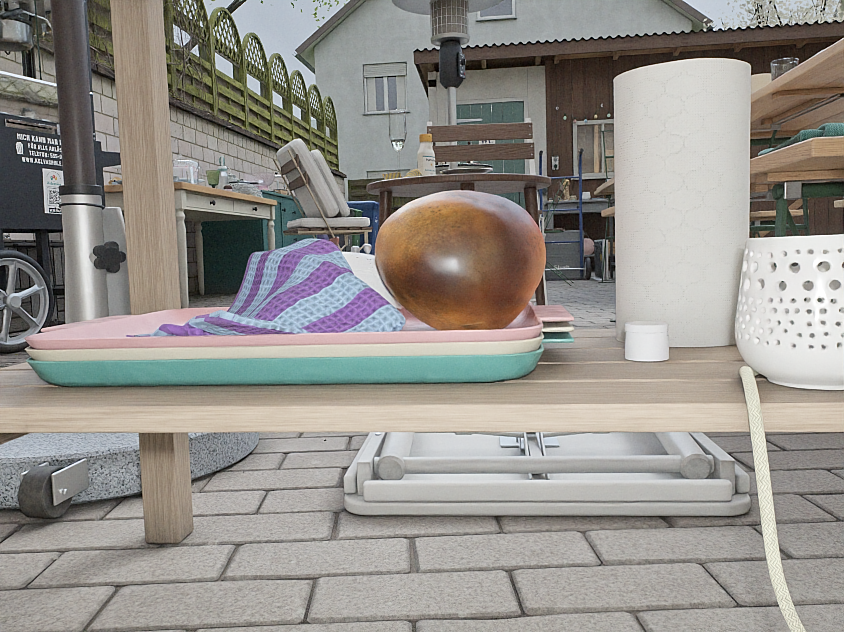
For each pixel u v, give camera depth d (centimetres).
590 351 59.7
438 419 41.3
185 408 43.1
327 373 47.7
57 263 372.8
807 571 72.6
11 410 44.5
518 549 79.8
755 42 812.4
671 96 59.1
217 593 71.9
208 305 485.9
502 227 56.7
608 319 315.7
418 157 230.4
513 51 810.9
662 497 87.5
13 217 269.4
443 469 94.1
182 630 65.1
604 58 832.9
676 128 59.1
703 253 59.6
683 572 73.1
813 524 84.3
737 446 116.7
